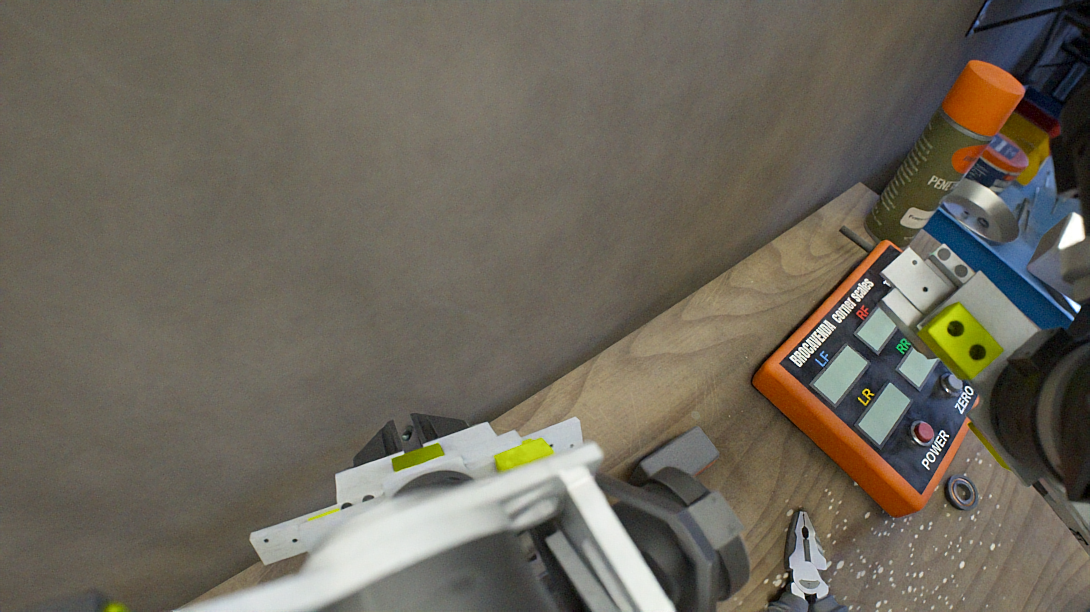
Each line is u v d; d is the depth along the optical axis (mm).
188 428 222
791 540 345
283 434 276
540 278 325
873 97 457
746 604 329
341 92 156
